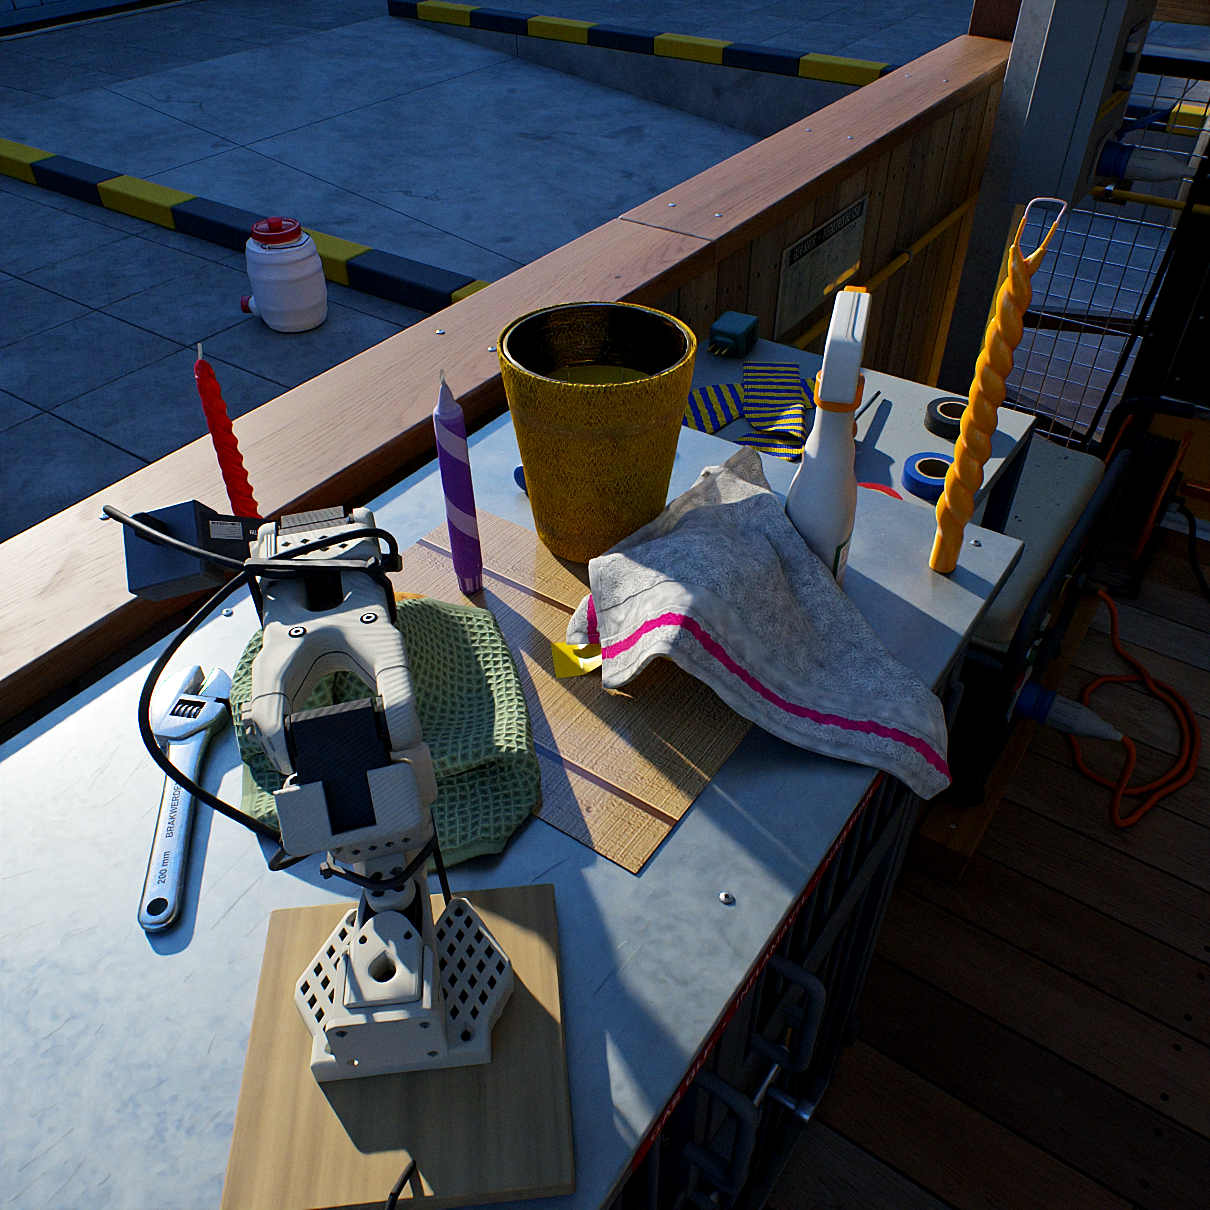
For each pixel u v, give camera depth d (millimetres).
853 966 1225
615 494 765
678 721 693
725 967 555
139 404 3014
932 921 1670
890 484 1050
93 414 2971
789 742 663
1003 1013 1549
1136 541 2248
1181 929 1654
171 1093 507
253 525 531
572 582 808
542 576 814
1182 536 2459
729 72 6032
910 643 751
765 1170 1283
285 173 5189
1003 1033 1525
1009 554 831
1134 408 2403
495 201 5157
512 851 615
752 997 705
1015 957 1619
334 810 364
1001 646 1476
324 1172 463
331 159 5363
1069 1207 1344
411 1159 467
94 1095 507
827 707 686
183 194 4117
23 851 619
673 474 927
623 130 6019
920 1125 1426
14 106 5533
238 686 668
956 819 1704
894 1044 1514
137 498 872
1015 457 1169
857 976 1236
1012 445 1105
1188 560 2388
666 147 5881
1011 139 1979
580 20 7059
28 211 4279
